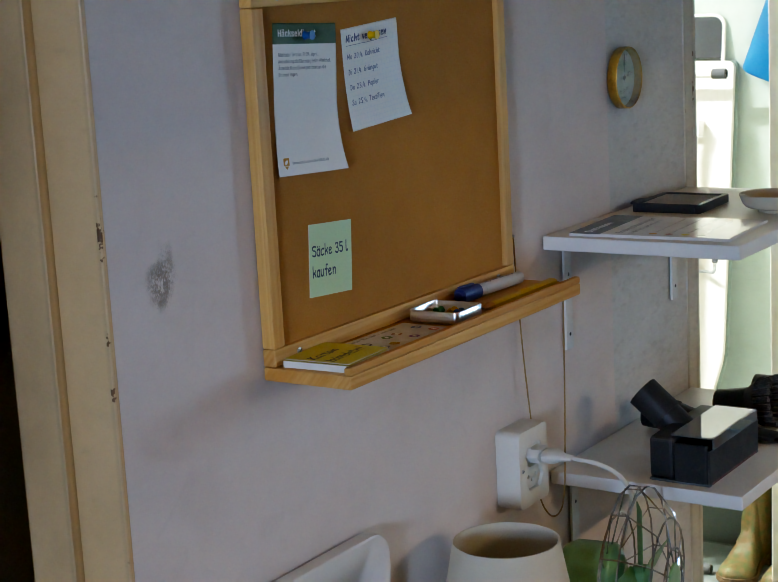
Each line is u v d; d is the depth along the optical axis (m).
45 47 1.386
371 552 1.739
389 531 1.809
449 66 1.833
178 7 1.459
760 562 4.304
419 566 1.867
